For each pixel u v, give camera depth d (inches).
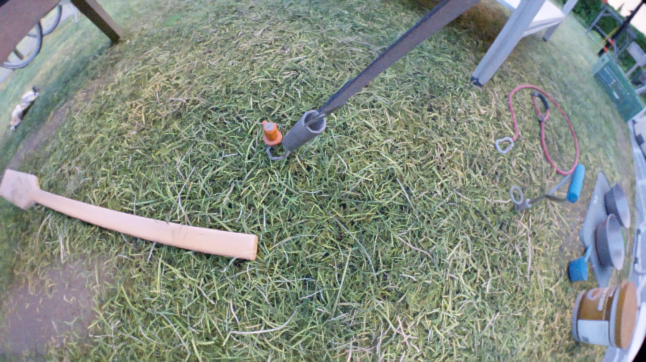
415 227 12.45
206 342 9.17
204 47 19.94
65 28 37.96
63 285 9.65
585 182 12.88
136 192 13.43
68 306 8.98
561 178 13.61
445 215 12.70
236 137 15.04
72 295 9.46
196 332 9.16
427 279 11.05
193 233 11.44
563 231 11.33
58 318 8.28
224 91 17.36
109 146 15.29
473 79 17.98
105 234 11.76
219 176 13.98
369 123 15.41
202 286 10.96
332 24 22.07
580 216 11.74
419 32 2.59
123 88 18.14
